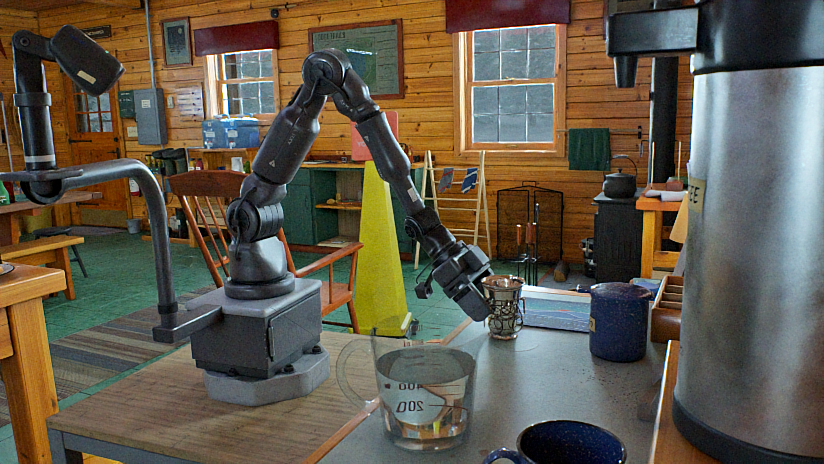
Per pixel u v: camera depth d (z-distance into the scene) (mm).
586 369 896
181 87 6740
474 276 1021
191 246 6329
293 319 1122
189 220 2614
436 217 1060
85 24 7243
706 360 395
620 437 704
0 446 2452
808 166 331
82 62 613
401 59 5554
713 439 392
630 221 3713
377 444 707
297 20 5971
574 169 5003
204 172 2419
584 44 4876
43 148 624
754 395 368
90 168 719
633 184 3767
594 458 530
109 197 7613
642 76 4735
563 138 5065
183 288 4783
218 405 1074
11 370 1575
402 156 1025
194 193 2510
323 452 691
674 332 971
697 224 398
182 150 6775
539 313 1145
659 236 3125
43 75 620
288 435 966
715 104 371
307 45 5974
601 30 4802
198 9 6469
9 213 4487
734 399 378
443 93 5464
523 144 5340
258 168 1060
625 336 905
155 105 6844
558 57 4962
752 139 349
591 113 4952
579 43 4891
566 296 1254
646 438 700
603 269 3837
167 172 6858
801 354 349
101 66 622
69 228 5002
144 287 4840
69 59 607
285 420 1015
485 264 1031
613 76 4827
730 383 379
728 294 374
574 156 4966
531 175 5259
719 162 372
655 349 961
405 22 5495
